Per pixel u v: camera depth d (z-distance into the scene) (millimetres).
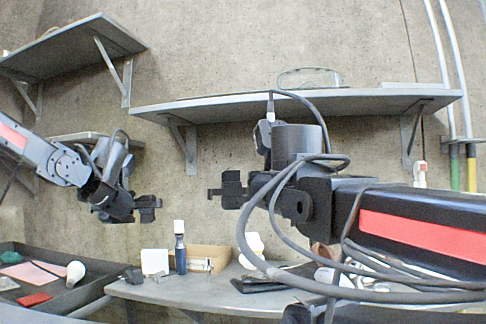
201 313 991
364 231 206
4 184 1149
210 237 992
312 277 683
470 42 772
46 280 831
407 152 831
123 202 512
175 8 1047
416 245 160
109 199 477
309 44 919
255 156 958
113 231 1093
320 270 605
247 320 955
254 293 655
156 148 1048
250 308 571
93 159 451
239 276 783
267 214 946
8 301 519
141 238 1060
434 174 814
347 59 888
